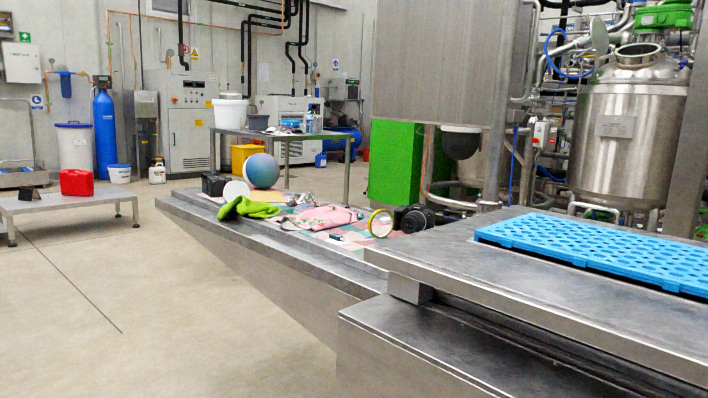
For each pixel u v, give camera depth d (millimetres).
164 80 6436
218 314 2779
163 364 2252
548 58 3570
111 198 4201
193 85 6688
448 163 4507
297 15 8624
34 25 5897
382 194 4385
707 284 796
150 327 2592
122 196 4296
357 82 9295
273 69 8473
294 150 8193
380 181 4383
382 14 1878
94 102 6295
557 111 8303
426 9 1732
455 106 1695
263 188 2052
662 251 970
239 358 2333
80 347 2364
